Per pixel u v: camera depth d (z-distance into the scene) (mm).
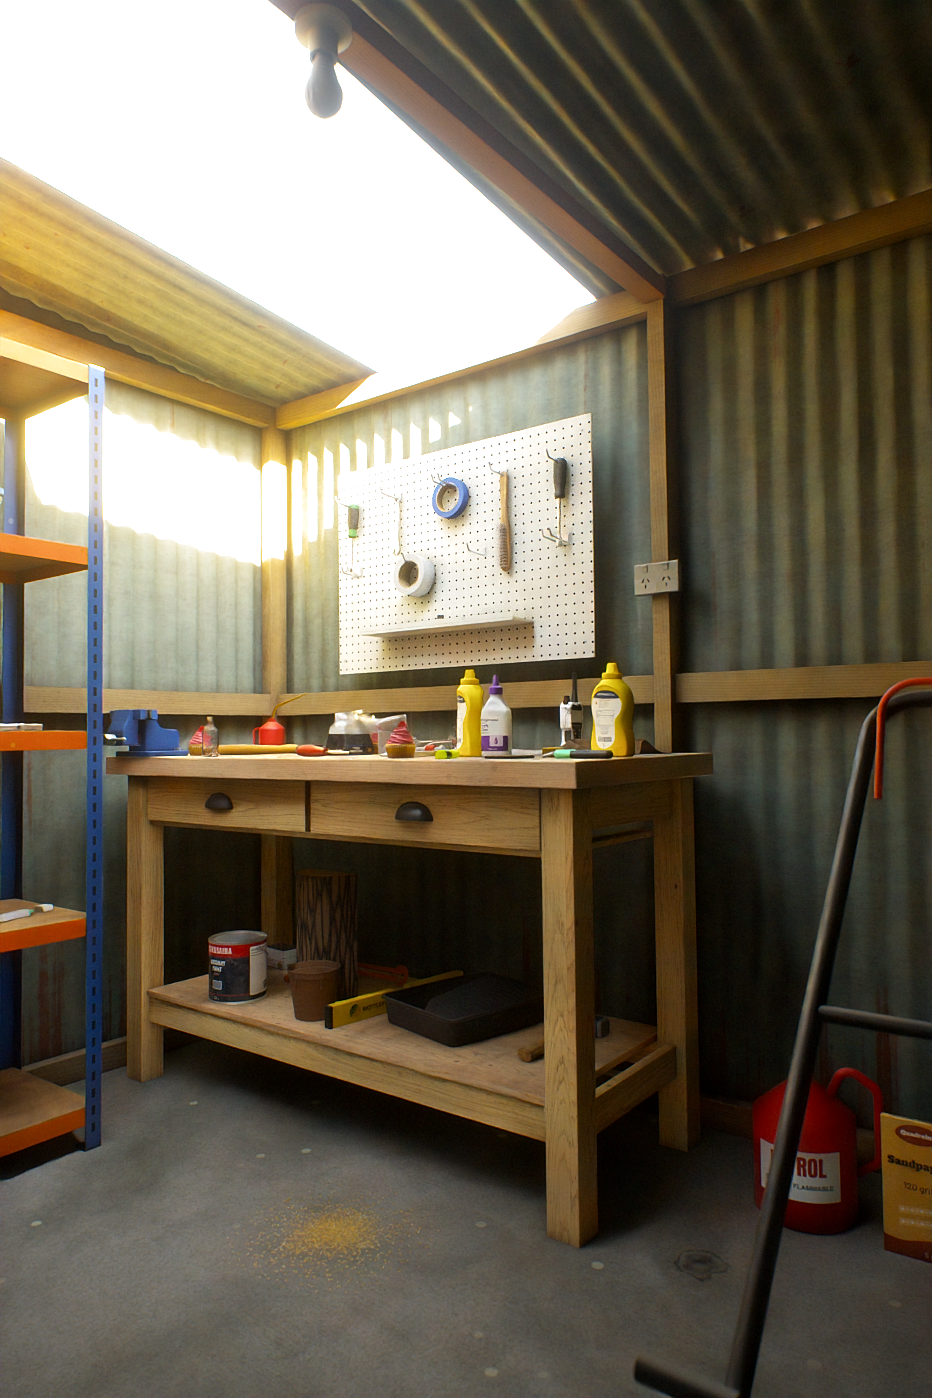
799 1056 966
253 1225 1745
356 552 2813
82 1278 1580
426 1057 1947
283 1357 1373
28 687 2417
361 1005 2205
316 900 2377
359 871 2913
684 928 2051
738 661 2190
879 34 1549
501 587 2480
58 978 2514
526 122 1779
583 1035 1688
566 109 1741
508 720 1923
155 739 2468
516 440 2462
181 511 2885
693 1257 1622
